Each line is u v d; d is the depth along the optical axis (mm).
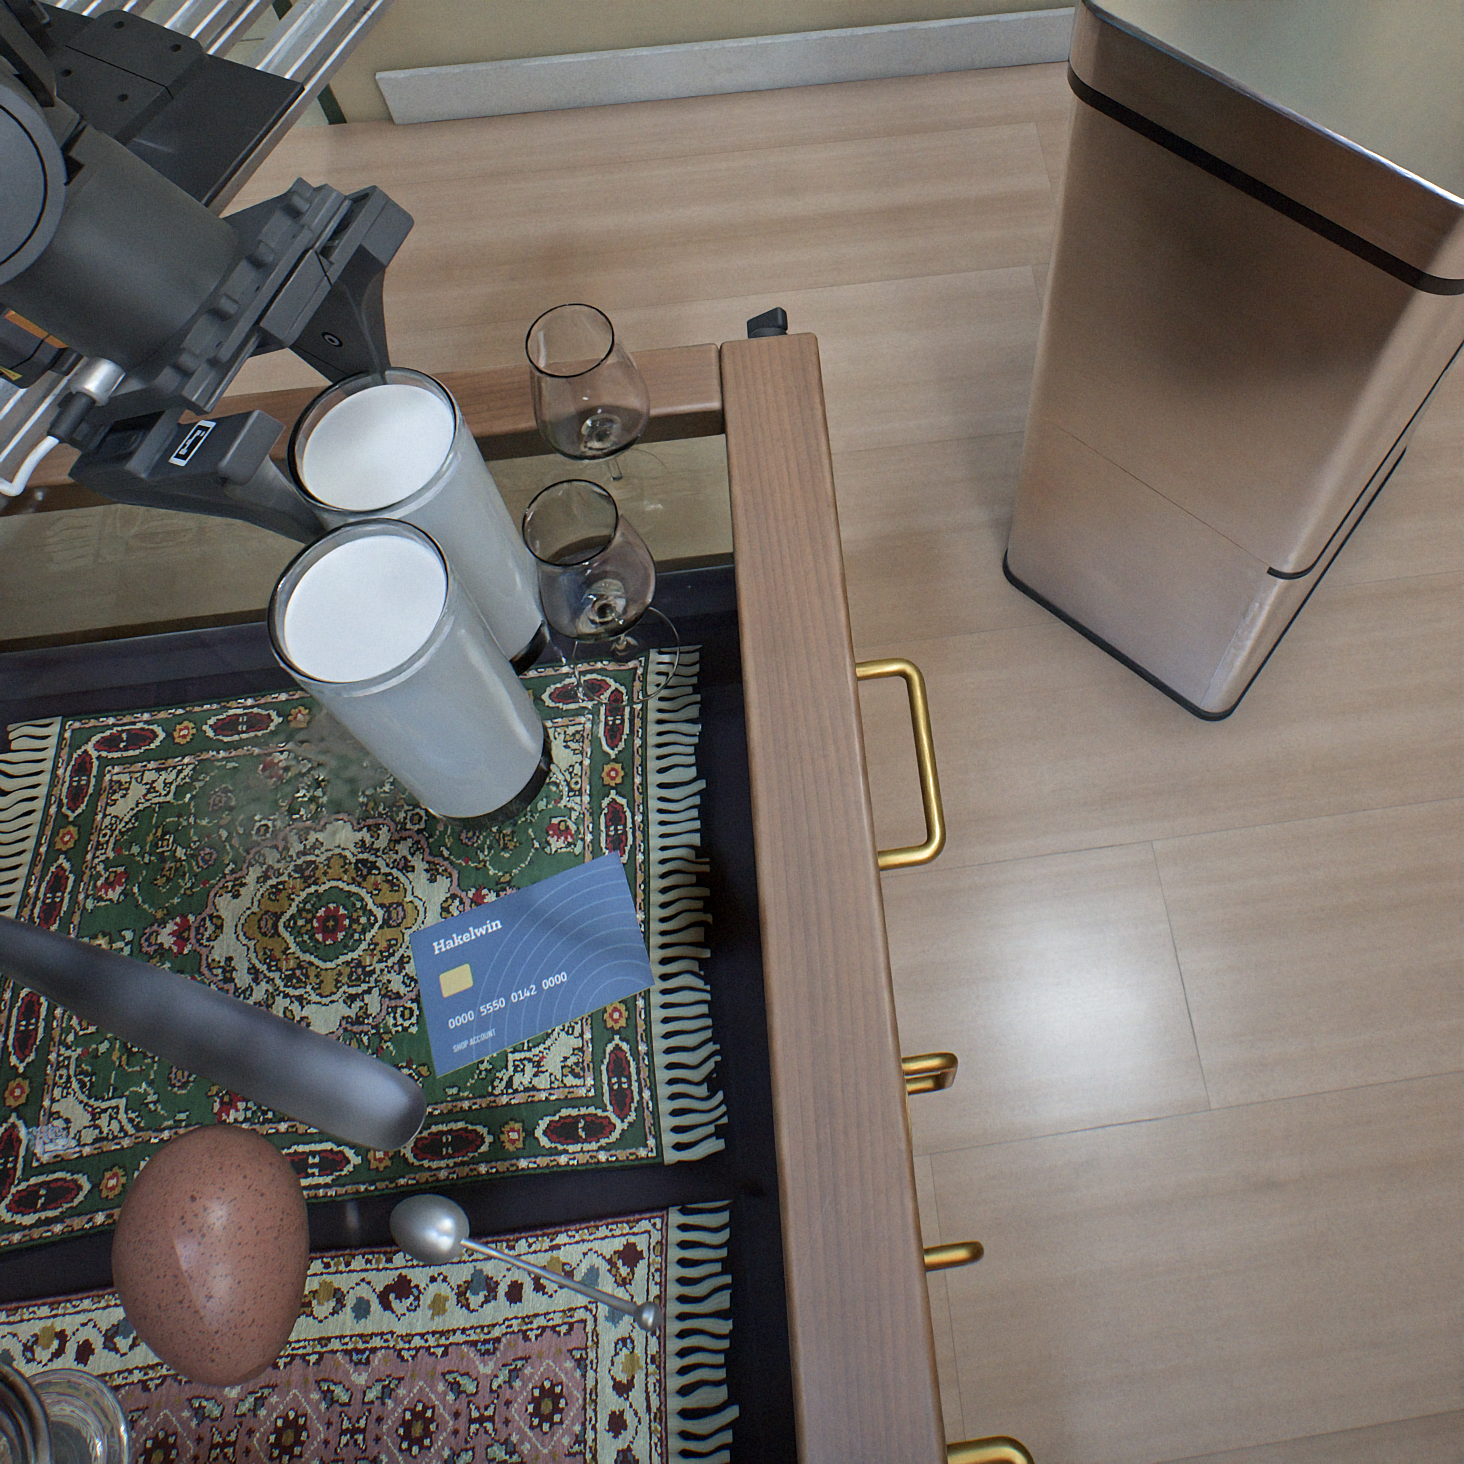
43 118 350
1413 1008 1378
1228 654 1390
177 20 825
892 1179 528
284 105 778
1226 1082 1342
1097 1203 1287
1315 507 1124
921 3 1964
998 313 1829
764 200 1930
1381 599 1613
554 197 1931
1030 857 1454
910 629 1590
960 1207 1285
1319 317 963
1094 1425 1199
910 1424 488
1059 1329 1235
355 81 1942
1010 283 1855
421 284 1850
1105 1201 1288
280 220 449
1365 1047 1359
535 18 1893
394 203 464
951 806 1483
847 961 570
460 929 576
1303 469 1096
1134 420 1209
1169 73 889
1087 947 1407
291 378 1770
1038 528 1477
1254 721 1534
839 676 635
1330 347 977
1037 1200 1288
